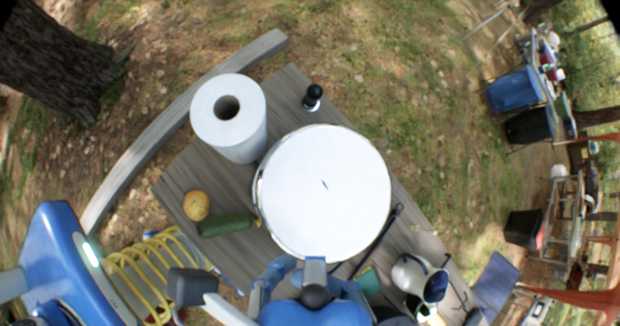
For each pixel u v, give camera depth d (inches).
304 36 55.15
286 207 14.70
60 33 15.88
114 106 44.27
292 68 22.43
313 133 15.26
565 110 37.59
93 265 6.88
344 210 15.39
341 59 56.58
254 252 20.87
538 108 47.48
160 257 23.31
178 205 19.71
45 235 4.82
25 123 30.41
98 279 6.68
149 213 45.74
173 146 47.78
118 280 15.10
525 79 42.48
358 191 15.64
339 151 15.53
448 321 25.07
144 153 43.08
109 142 43.79
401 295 23.54
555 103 42.67
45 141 36.22
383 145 57.27
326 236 15.08
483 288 60.05
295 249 14.67
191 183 20.07
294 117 22.21
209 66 50.13
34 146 34.01
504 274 58.31
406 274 20.57
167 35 47.75
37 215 4.74
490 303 55.32
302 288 4.97
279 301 4.54
